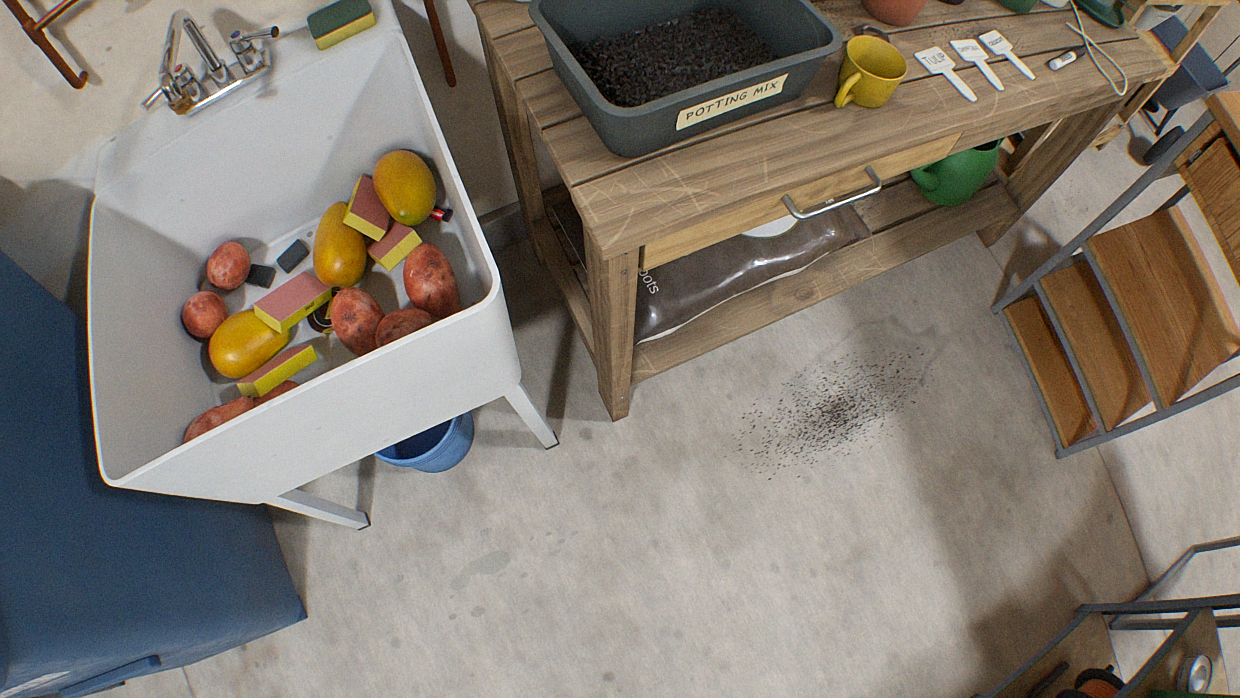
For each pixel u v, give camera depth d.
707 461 1.435
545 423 1.266
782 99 0.688
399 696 1.251
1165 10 1.087
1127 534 1.350
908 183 1.434
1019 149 1.484
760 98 0.655
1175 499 1.375
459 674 1.273
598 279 0.829
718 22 0.747
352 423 0.746
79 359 0.753
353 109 0.847
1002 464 1.426
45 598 0.481
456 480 1.417
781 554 1.365
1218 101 0.636
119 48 0.604
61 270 0.867
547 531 1.382
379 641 1.291
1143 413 1.466
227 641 1.021
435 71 1.005
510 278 1.581
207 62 0.672
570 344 1.524
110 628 0.591
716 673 1.280
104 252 0.685
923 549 1.362
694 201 0.660
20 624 0.415
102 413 0.590
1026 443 1.443
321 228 0.910
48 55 0.496
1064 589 1.312
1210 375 1.508
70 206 0.771
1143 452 1.427
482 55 1.021
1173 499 1.376
